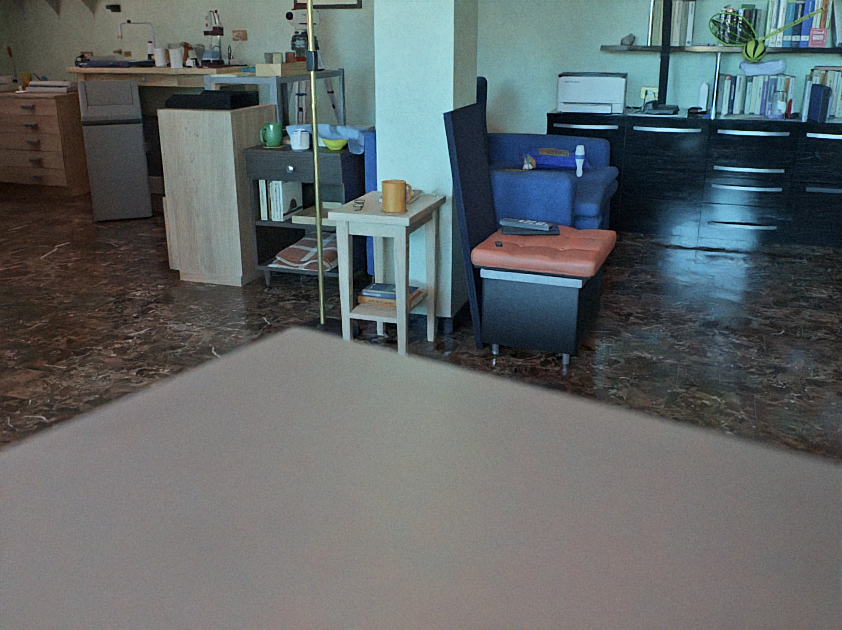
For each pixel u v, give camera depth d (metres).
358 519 0.609
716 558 0.563
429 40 2.902
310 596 0.526
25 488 0.650
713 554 0.567
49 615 0.508
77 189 5.940
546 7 5.086
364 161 3.724
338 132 3.720
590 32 5.047
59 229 4.934
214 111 3.593
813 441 2.383
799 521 0.604
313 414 0.775
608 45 4.737
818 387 2.742
